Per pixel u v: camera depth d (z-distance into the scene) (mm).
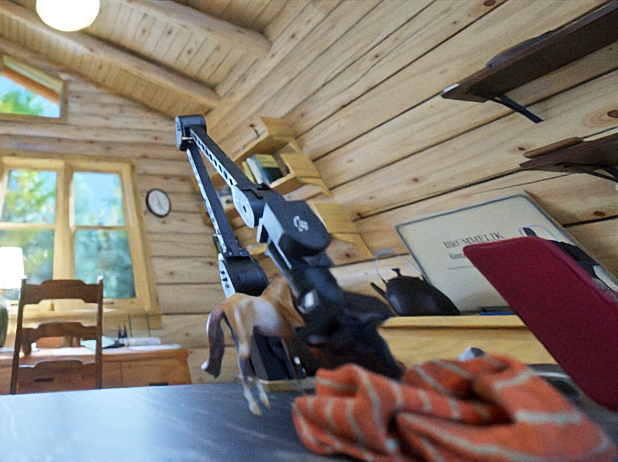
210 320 453
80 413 400
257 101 2344
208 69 2857
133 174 2806
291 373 514
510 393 228
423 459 237
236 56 2633
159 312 2029
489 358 261
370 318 328
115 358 1448
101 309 1360
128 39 3095
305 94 1937
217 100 2839
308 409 287
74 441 307
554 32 927
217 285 2258
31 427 351
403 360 1033
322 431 281
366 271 1477
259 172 2003
